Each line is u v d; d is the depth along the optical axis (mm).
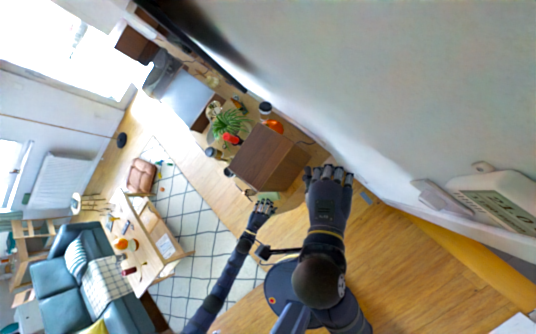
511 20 59
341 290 231
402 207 729
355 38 124
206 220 1881
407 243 1182
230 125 866
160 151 2265
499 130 103
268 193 925
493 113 97
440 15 74
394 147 265
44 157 2334
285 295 1236
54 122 2211
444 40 82
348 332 269
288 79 334
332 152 984
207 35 435
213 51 602
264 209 821
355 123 297
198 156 2001
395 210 1229
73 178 2773
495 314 955
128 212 1761
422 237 1149
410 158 255
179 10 381
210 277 1816
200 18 336
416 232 1166
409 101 146
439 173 225
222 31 324
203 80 1210
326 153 850
